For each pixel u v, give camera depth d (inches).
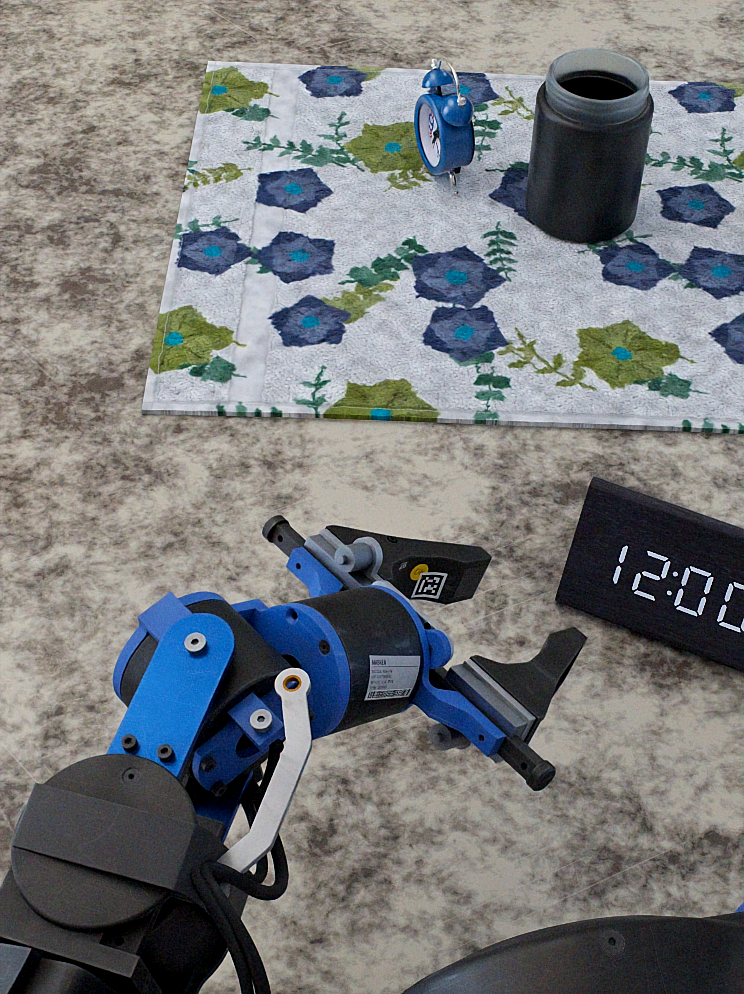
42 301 42.14
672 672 34.08
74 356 40.66
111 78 49.70
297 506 37.21
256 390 39.69
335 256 43.46
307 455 38.38
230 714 22.78
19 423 38.92
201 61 50.50
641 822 31.49
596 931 15.71
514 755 25.60
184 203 44.98
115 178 46.04
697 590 33.83
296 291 42.38
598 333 41.50
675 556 33.84
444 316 41.84
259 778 24.91
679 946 15.75
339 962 29.27
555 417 39.26
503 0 53.58
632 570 34.28
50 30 51.59
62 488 37.44
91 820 20.98
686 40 52.06
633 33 52.29
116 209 45.01
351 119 48.13
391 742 32.67
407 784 31.98
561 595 35.03
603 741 32.81
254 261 43.23
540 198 43.69
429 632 26.03
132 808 20.90
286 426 39.06
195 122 48.12
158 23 52.05
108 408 39.36
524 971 15.62
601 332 41.53
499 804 31.70
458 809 31.60
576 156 42.02
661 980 15.49
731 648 33.84
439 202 45.30
